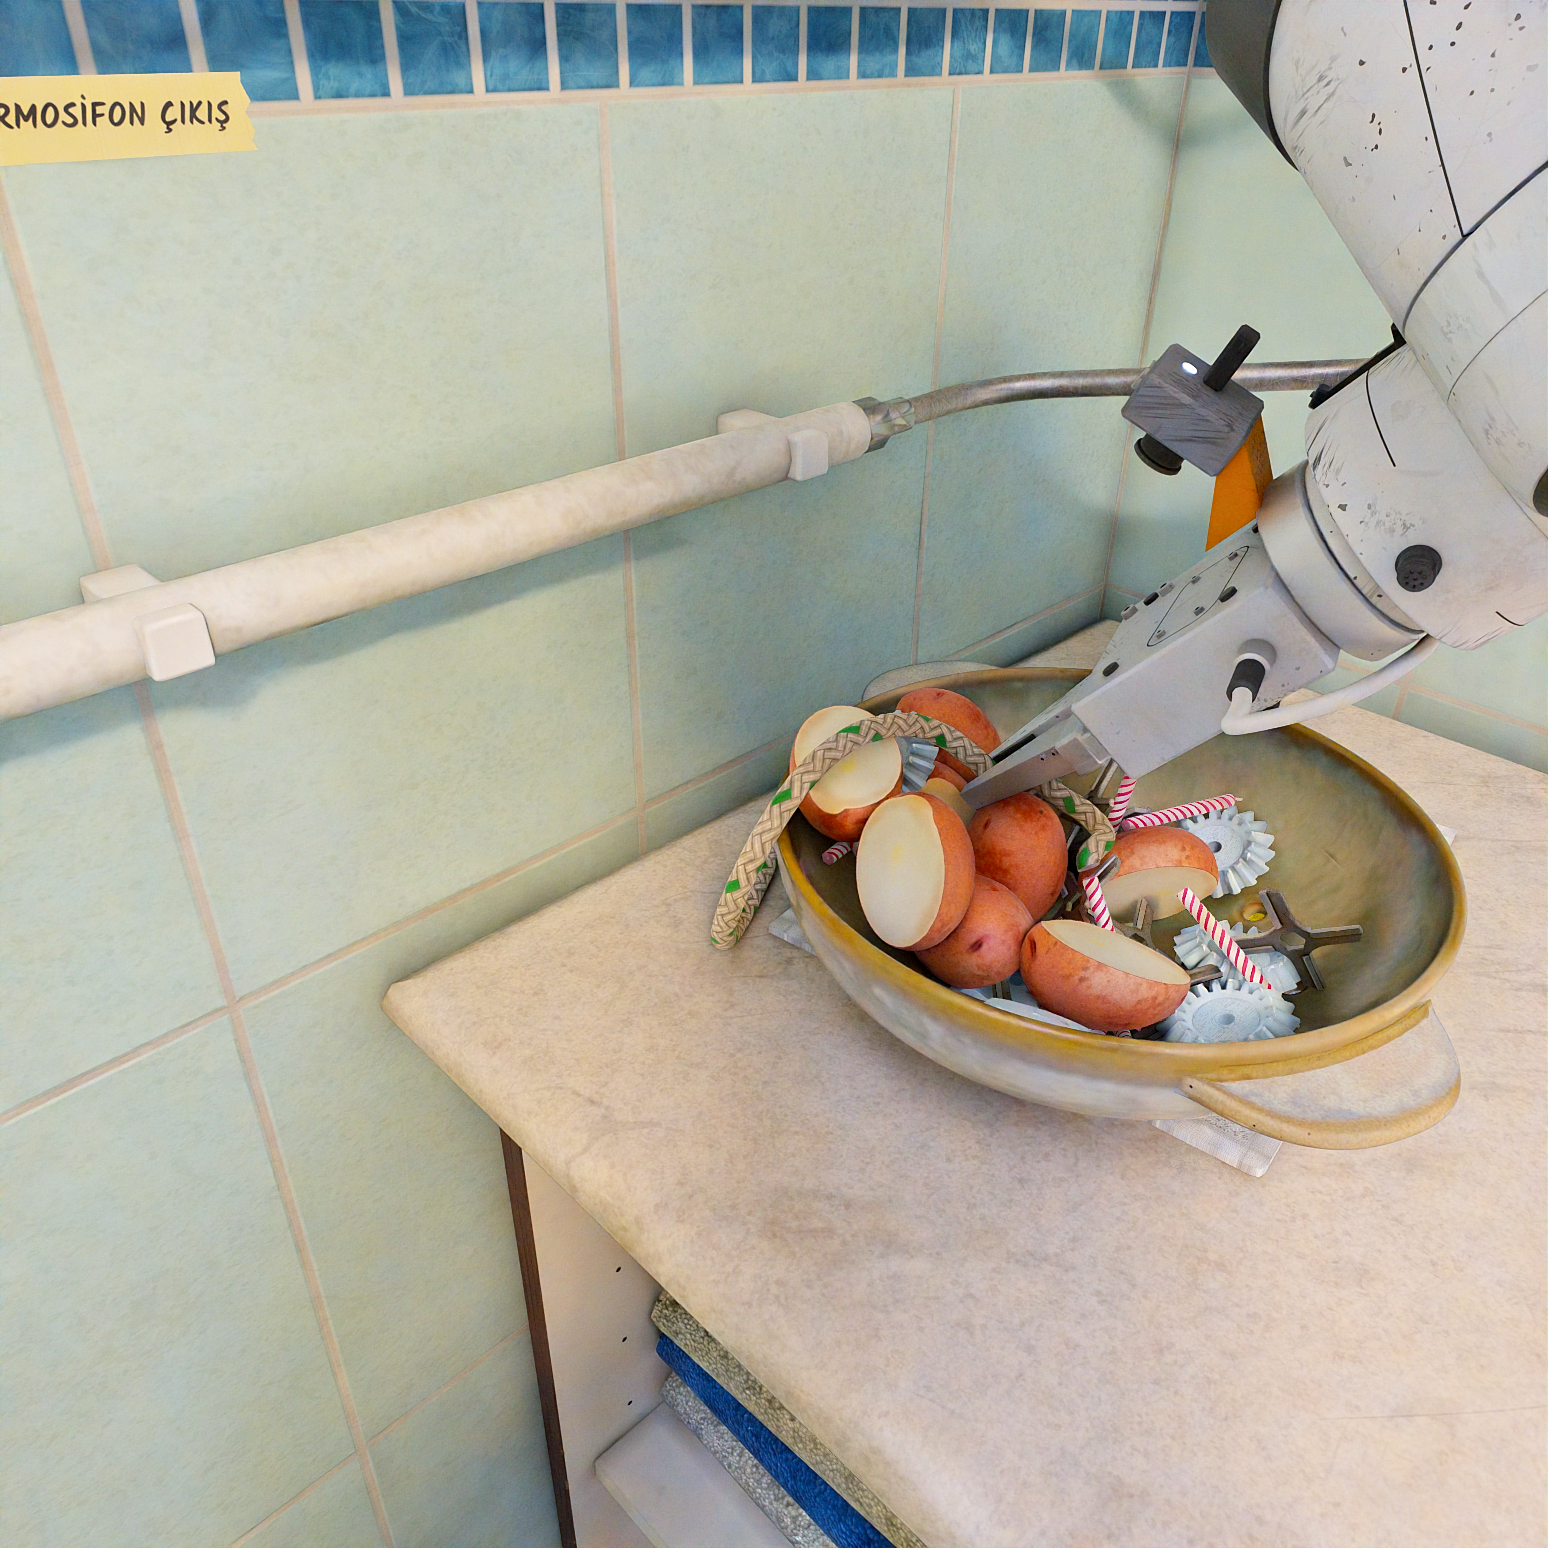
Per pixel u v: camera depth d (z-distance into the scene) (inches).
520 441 18.34
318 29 14.29
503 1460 28.59
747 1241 15.86
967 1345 14.66
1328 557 14.33
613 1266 27.15
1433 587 13.49
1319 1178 16.81
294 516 16.34
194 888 17.40
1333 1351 14.64
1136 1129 17.52
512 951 20.69
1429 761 26.25
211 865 17.45
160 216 13.89
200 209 14.15
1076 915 19.26
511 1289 26.26
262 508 15.99
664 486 18.28
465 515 16.35
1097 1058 14.45
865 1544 24.68
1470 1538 12.85
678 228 18.86
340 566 15.19
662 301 19.17
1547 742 26.23
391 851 19.58
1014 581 29.52
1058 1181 16.73
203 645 14.06
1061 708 18.94
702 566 21.99
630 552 20.68
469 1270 25.02
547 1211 24.69
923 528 26.16
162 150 13.61
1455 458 12.84
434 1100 22.42
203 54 13.58
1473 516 12.91
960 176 22.81
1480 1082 18.35
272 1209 20.70
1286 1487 13.28
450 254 16.46
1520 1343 14.75
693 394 20.33
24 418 13.71
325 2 14.23
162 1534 21.81
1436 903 17.38
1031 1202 16.43
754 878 17.89
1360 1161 17.07
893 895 17.39
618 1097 17.94
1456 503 12.95
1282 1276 15.50
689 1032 19.09
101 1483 20.38
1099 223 26.39
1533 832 24.00
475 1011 19.45
